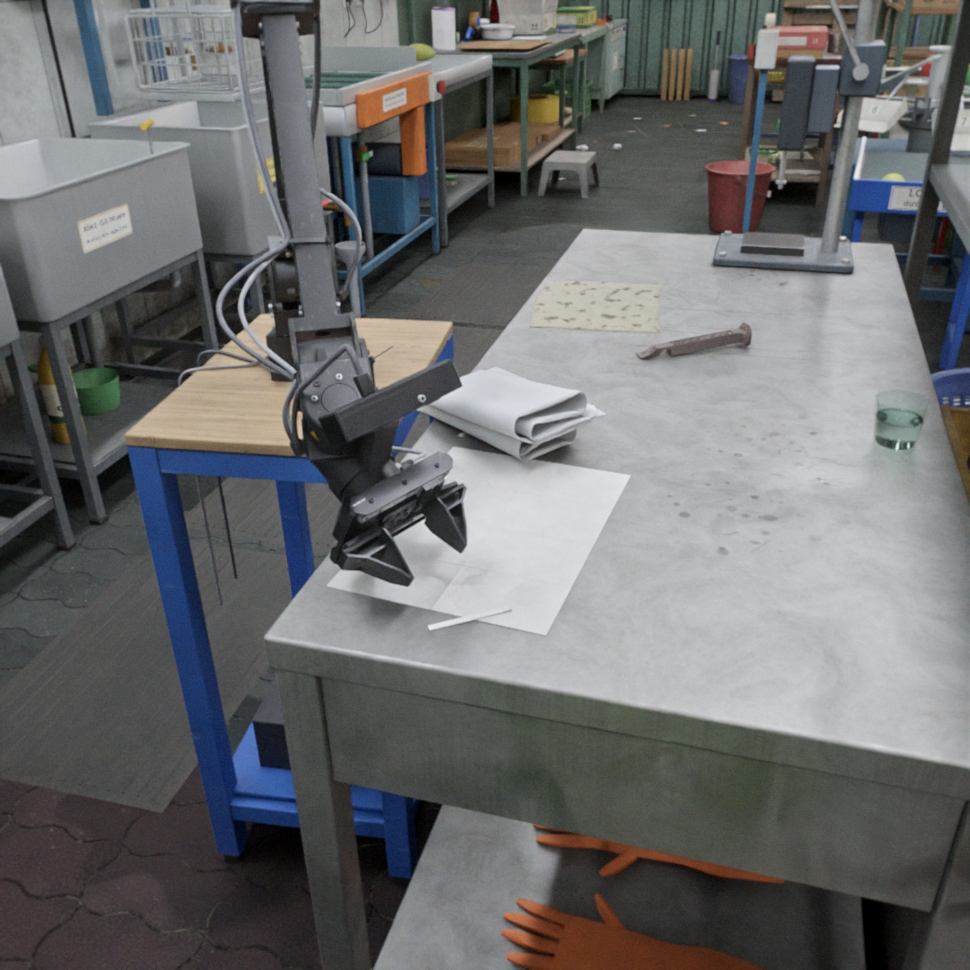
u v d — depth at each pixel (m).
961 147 3.206
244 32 0.941
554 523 0.951
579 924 1.215
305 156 0.908
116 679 1.966
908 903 0.752
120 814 1.662
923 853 0.724
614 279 1.661
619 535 0.931
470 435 1.132
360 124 3.639
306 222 0.900
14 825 1.646
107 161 2.764
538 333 1.432
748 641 0.785
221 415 1.234
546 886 1.283
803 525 0.941
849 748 0.685
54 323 2.261
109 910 1.495
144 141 2.718
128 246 2.473
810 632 0.794
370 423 0.743
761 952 1.194
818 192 5.379
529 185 6.117
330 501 2.593
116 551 2.403
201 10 2.829
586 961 1.170
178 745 1.798
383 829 1.465
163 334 3.650
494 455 1.083
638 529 0.940
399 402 0.761
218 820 1.518
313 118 1.149
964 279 3.188
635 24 9.381
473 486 1.021
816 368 1.292
